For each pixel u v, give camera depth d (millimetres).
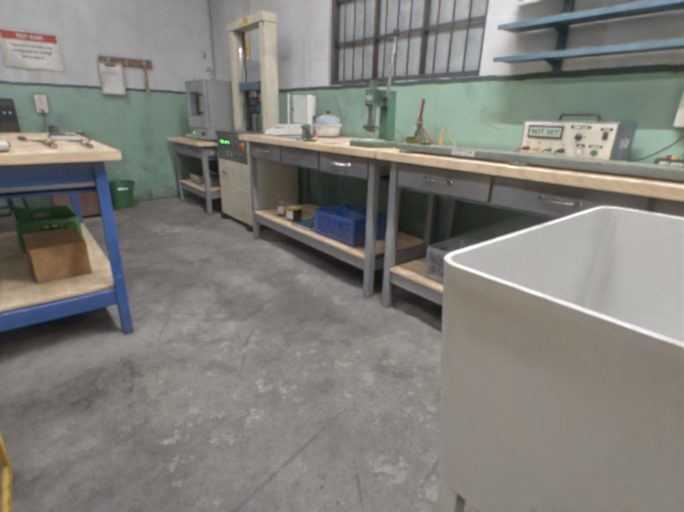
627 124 1542
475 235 2386
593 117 1787
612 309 819
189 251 3023
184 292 2335
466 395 489
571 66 1816
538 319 388
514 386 430
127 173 4492
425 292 1970
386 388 1557
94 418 1365
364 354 1775
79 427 1325
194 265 2750
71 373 1594
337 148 2184
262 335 1905
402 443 1296
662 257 742
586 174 1280
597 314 346
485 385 461
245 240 3321
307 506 1079
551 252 678
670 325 747
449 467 548
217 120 3917
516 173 1423
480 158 1713
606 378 351
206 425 1348
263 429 1338
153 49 4316
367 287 2305
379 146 2118
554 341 381
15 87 3700
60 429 1315
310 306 2207
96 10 3917
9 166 1457
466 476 525
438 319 2102
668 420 321
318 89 3290
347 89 3016
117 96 4227
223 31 4405
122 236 3337
